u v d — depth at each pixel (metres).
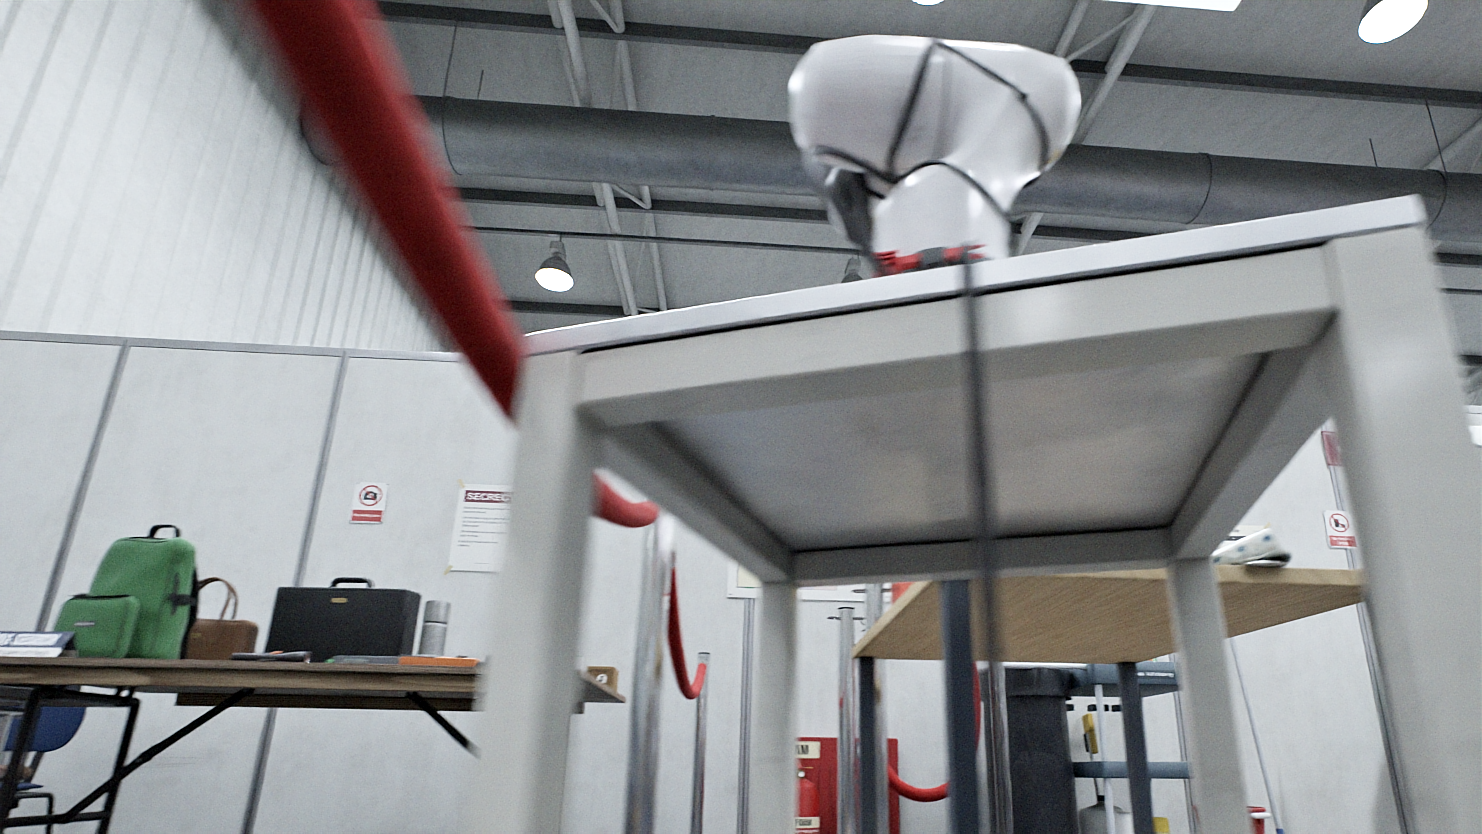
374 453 3.643
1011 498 0.664
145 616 2.082
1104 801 3.102
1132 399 0.485
